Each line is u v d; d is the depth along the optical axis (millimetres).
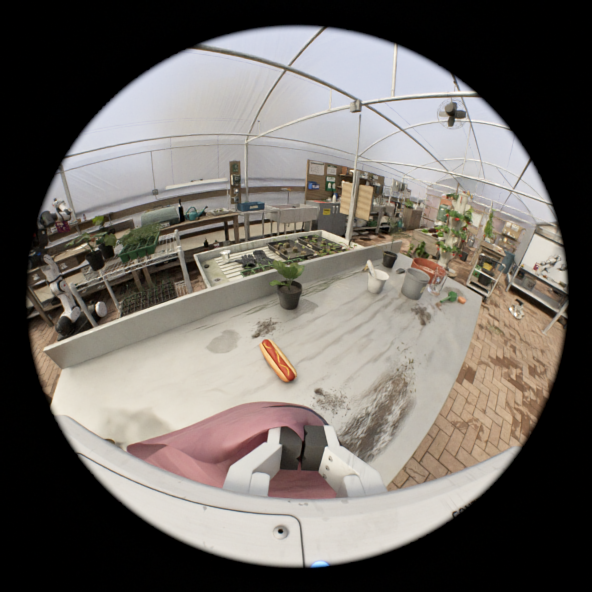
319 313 675
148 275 2116
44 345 1071
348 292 798
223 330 579
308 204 3766
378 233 5175
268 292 747
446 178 6015
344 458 54
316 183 3706
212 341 536
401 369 473
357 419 360
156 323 514
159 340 510
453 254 2144
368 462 276
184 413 340
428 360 493
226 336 559
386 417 359
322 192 3922
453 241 2120
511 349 1450
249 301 712
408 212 5911
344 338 577
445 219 8686
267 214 3264
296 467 63
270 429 71
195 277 2539
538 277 2057
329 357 515
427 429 317
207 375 437
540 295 2357
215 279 1113
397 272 998
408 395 402
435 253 3044
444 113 1298
